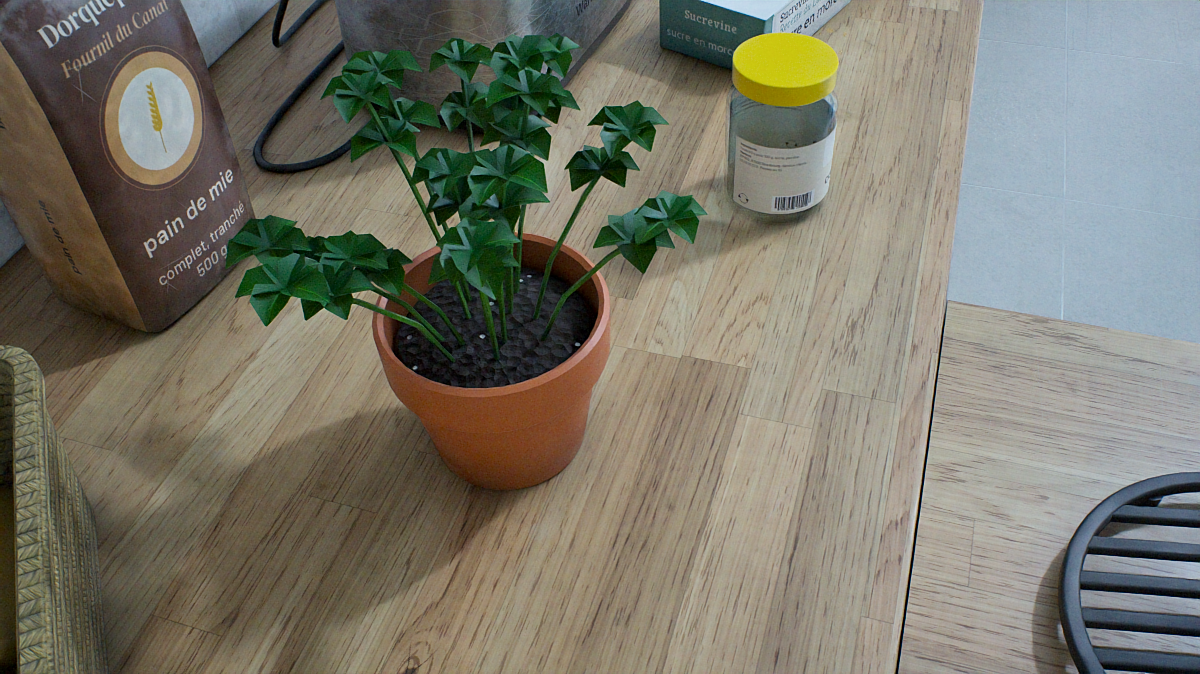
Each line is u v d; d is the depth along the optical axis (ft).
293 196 2.526
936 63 2.798
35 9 1.760
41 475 1.506
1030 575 1.709
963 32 2.903
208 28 2.925
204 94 2.103
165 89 1.993
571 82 2.818
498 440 1.736
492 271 1.377
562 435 1.805
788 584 1.722
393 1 2.467
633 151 2.584
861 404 1.983
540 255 1.886
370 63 1.680
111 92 1.887
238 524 1.860
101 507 1.901
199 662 1.674
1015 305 6.361
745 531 1.798
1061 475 1.845
